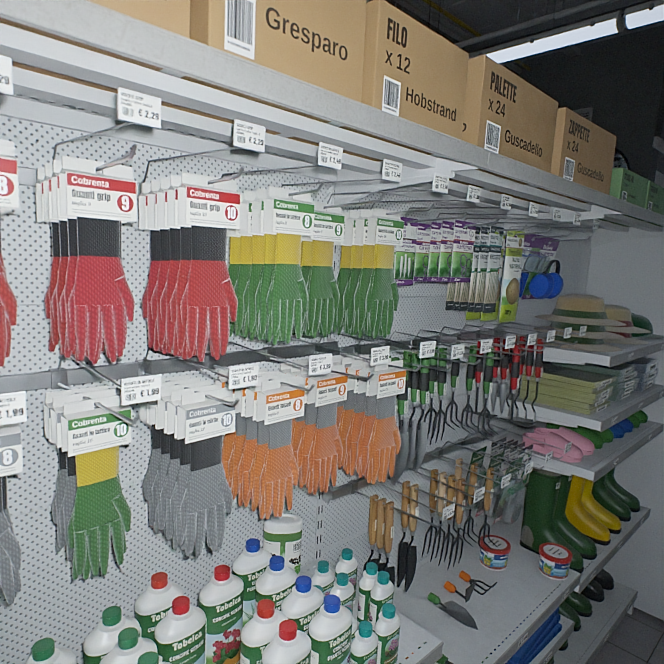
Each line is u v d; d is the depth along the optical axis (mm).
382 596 1247
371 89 896
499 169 1133
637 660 2468
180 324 852
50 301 818
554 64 5969
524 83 1270
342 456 1306
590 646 2338
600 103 5646
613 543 2328
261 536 1420
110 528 857
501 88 1196
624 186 1842
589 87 5715
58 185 727
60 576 1048
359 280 1227
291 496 1042
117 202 750
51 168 764
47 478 1003
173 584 1078
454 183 1512
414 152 1124
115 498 838
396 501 1917
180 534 909
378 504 1513
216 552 1319
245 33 705
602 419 1940
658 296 2633
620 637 2619
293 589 1075
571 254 2647
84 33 523
